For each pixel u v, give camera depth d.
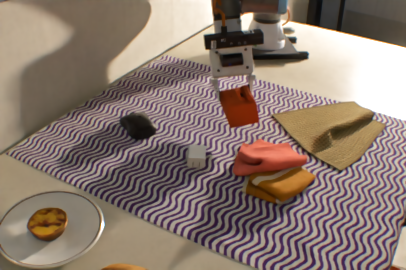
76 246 0.711
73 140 0.985
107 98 1.151
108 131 1.019
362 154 0.955
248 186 0.851
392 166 0.922
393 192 0.847
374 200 0.830
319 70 1.326
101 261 0.698
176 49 1.435
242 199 0.832
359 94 1.202
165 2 1.381
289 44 1.426
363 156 0.953
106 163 0.917
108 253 0.713
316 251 0.722
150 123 0.992
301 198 0.836
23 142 0.974
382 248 0.719
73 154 0.941
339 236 0.751
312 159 0.941
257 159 0.868
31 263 0.667
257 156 0.887
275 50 1.378
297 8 2.598
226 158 0.940
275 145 0.954
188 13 1.524
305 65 1.353
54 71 1.052
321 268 0.691
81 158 0.929
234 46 0.926
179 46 1.457
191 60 1.363
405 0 3.280
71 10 1.039
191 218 0.787
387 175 0.896
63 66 1.074
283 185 0.832
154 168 0.907
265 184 0.832
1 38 0.882
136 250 0.721
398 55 1.458
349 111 1.111
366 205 0.818
